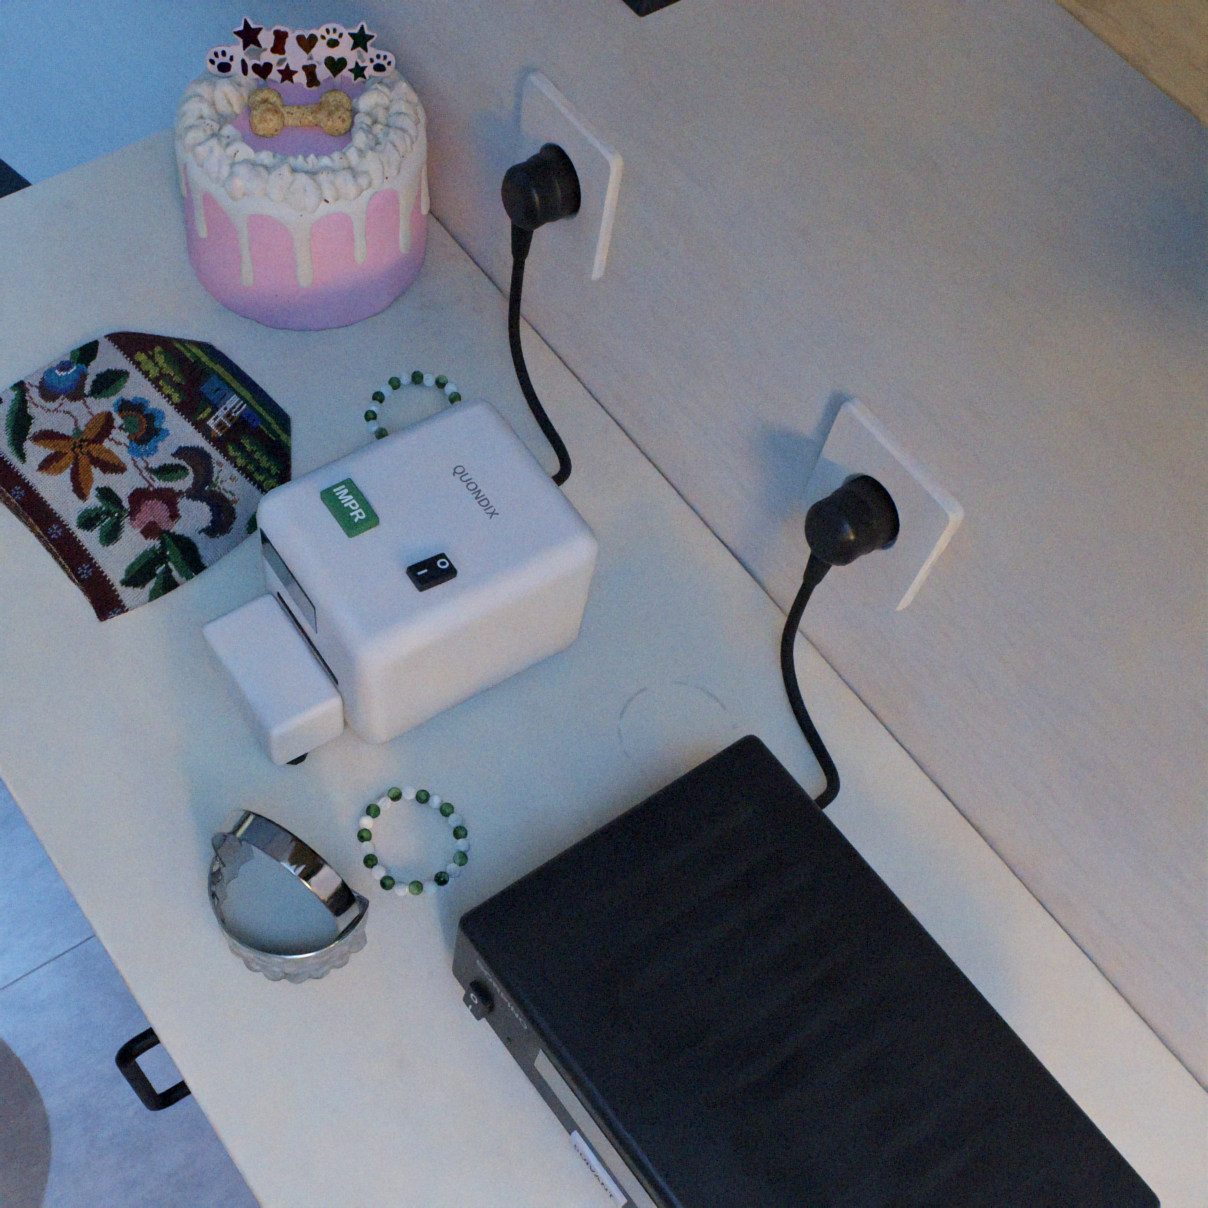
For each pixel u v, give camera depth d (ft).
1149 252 1.602
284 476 2.691
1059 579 1.986
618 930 2.057
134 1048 2.572
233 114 2.662
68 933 5.438
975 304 1.859
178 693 2.509
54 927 5.446
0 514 2.649
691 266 2.337
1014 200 1.723
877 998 2.028
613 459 2.748
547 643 2.448
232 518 2.639
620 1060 1.979
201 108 2.608
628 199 2.391
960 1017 2.021
